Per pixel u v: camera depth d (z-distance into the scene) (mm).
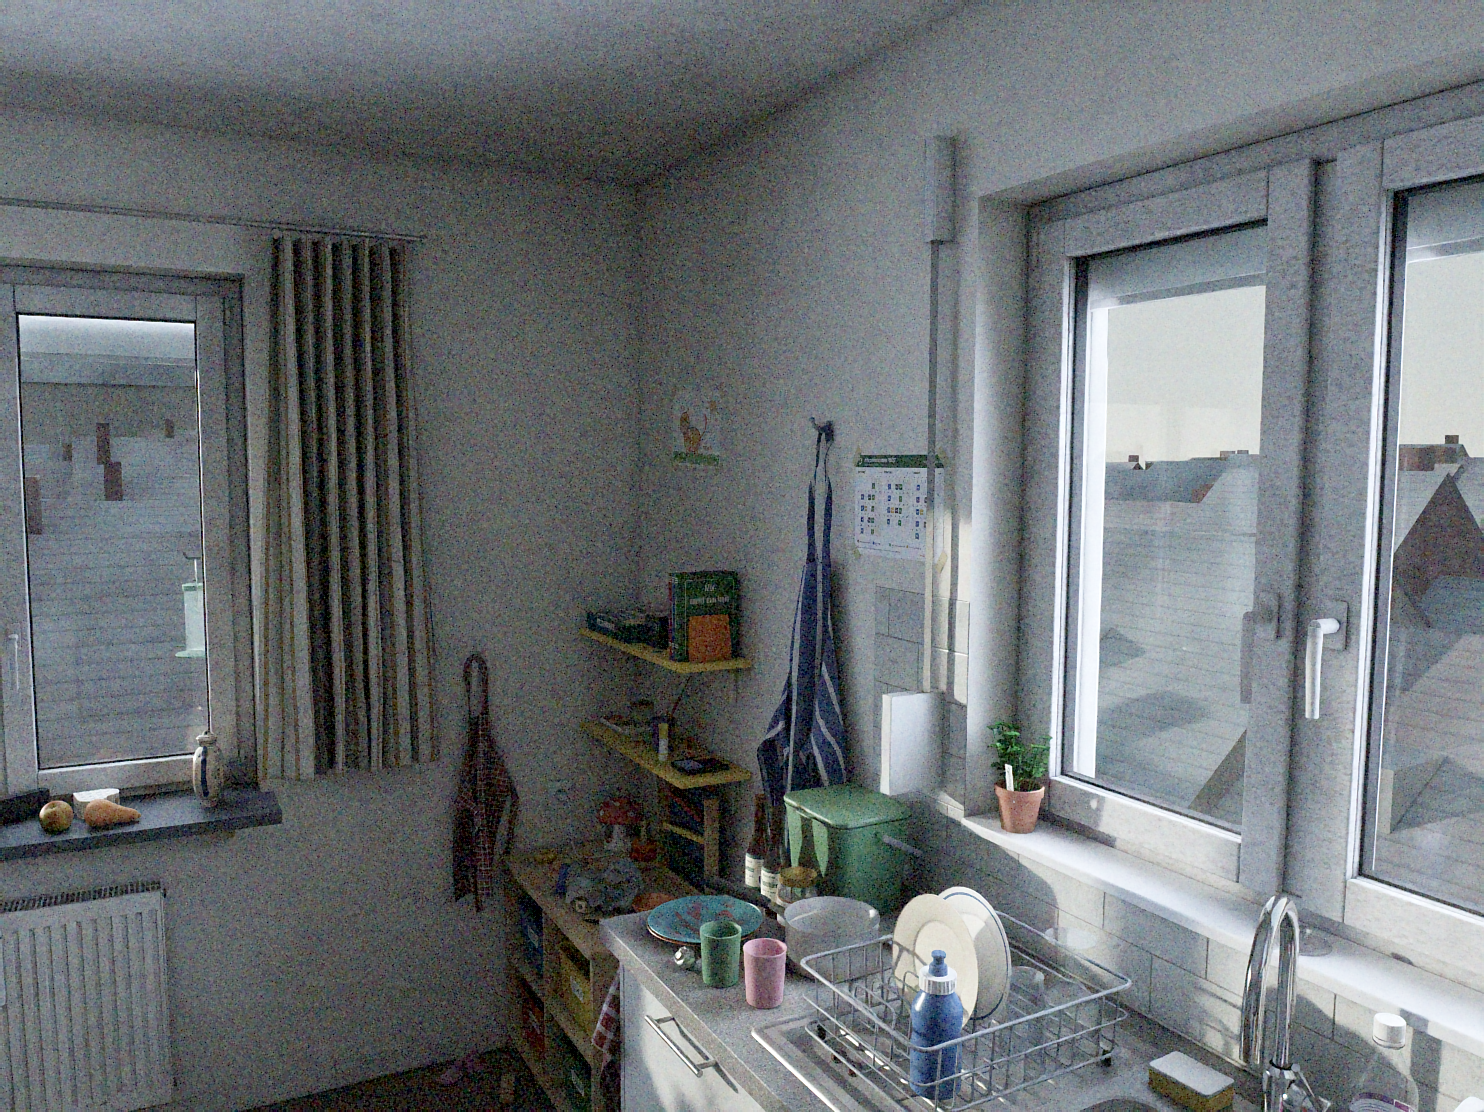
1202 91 1554
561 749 3324
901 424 2205
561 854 3269
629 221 3301
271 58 2245
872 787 2336
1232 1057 1564
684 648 2745
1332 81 1382
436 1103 3003
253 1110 2954
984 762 2088
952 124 2033
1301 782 1589
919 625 2174
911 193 2149
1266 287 1588
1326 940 1514
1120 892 1728
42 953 2586
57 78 2347
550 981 2955
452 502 3110
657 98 2503
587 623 3334
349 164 2908
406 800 3110
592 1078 2650
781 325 2600
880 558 2284
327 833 3012
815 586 2418
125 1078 2692
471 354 3104
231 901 2904
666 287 3152
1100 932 1781
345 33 2115
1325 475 1519
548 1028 2963
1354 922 1501
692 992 1775
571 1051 2963
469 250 3078
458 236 3061
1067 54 1776
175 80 2370
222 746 2958
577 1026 2819
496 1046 3287
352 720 2948
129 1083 2697
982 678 2070
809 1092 1490
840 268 2374
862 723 2363
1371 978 1410
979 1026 1676
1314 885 1553
